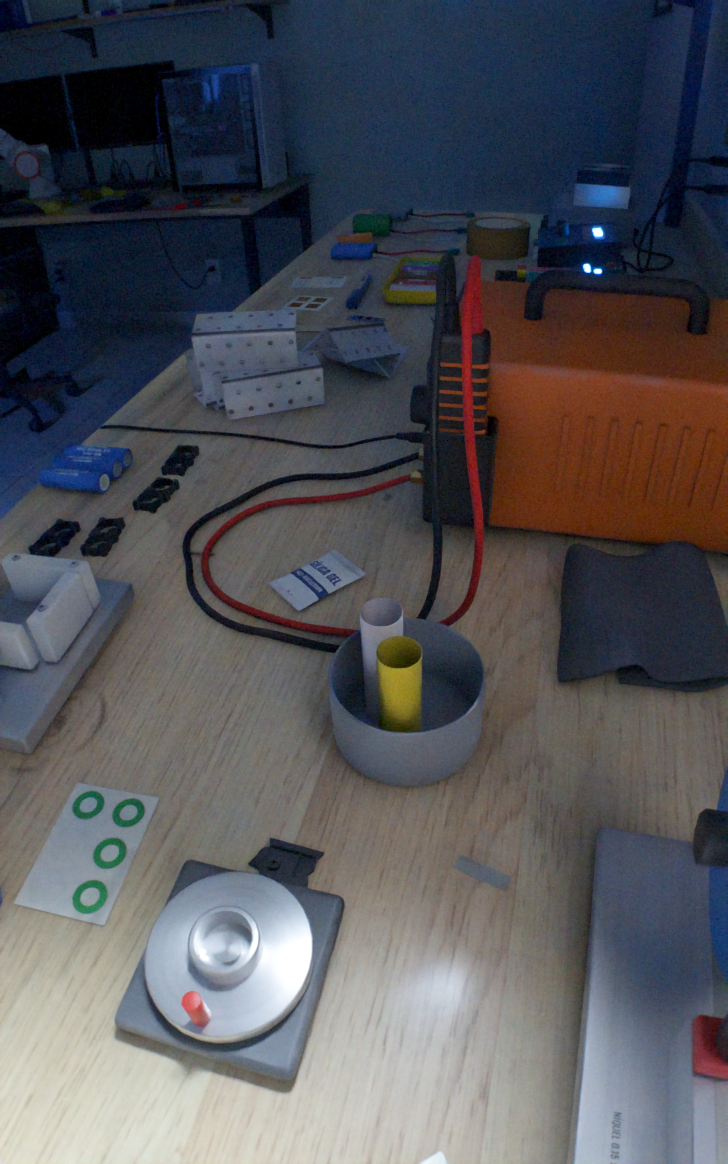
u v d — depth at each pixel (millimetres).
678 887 295
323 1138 240
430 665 415
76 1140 240
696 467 452
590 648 407
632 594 438
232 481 608
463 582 490
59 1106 249
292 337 662
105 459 614
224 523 559
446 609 469
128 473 629
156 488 604
